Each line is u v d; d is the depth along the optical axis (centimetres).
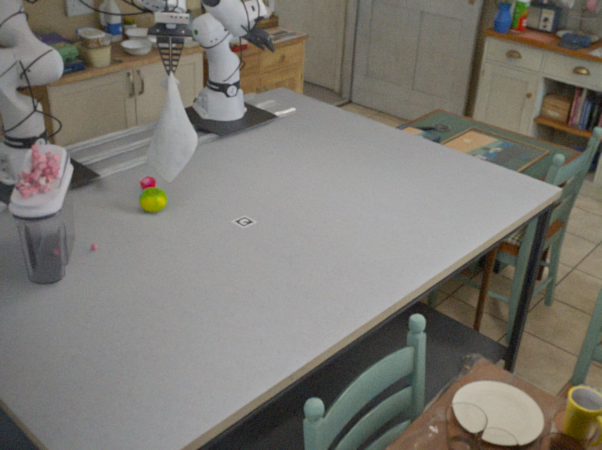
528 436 156.5
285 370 149.4
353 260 188.4
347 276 181.6
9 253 183.0
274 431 225.7
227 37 249.5
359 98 554.5
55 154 174.5
